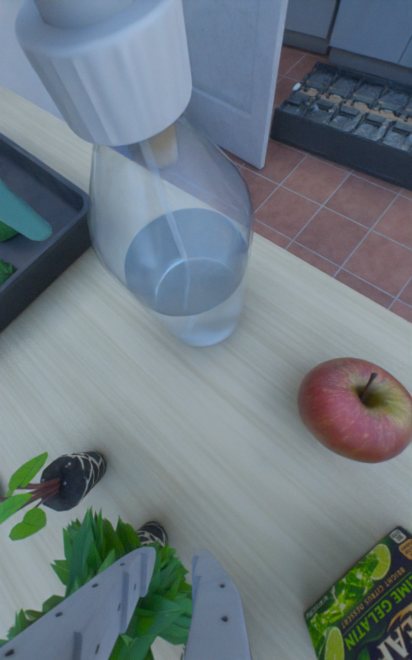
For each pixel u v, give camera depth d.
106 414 0.186
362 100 1.272
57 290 0.228
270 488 0.157
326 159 1.368
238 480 0.161
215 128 1.418
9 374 0.207
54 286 0.230
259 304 0.198
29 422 0.192
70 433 0.185
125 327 0.207
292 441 0.164
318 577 0.140
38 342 0.213
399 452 0.110
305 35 1.641
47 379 0.201
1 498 0.108
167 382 0.187
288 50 1.721
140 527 0.160
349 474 0.154
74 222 0.199
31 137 0.309
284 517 0.151
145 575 0.074
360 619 0.114
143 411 0.183
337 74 1.371
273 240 1.246
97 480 0.158
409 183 1.211
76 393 0.194
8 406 0.198
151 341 0.200
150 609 0.089
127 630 0.088
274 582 0.142
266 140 1.249
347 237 1.197
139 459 0.173
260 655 0.133
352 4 1.331
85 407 0.190
